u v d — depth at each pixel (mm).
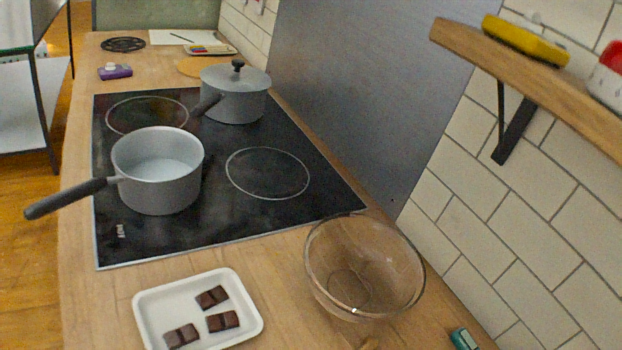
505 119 436
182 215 564
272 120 893
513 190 443
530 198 417
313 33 832
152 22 1326
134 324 395
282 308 474
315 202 671
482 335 494
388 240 636
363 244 614
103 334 370
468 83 481
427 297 542
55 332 1046
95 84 864
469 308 528
